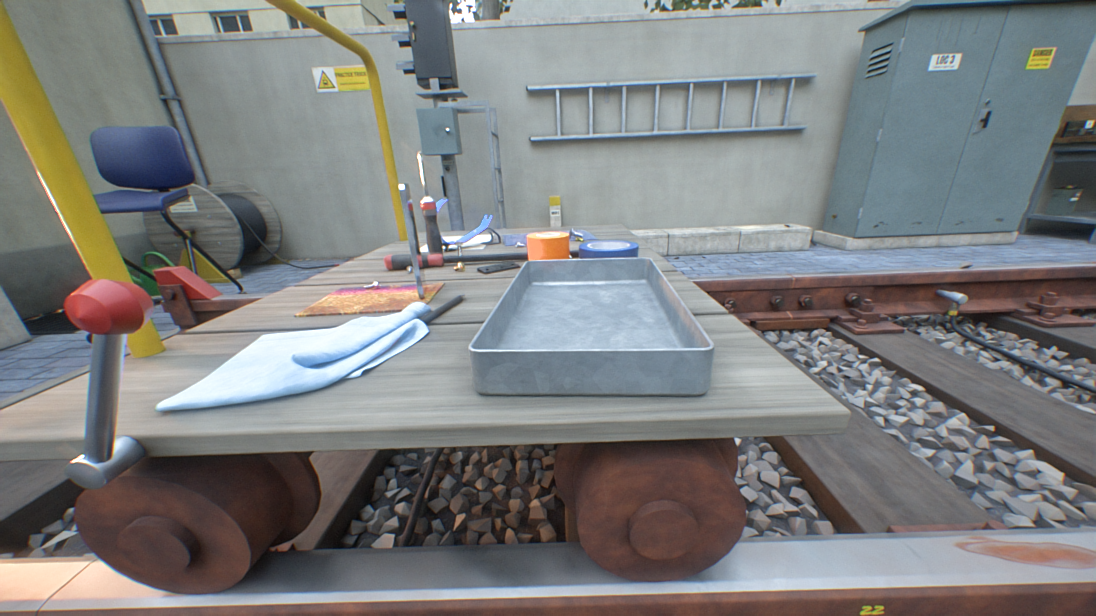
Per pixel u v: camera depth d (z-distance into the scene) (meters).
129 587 0.386
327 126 3.355
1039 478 0.721
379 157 3.449
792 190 3.556
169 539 0.334
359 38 3.116
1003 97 2.758
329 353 0.376
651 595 0.362
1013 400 0.903
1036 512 0.641
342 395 0.340
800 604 0.360
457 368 0.379
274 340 0.460
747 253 3.252
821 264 2.807
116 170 2.010
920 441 0.821
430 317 0.501
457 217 3.175
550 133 3.377
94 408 0.253
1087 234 3.412
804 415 0.290
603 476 0.326
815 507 0.712
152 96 3.130
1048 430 0.801
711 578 0.371
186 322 1.383
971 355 1.209
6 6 2.311
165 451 0.302
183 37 3.108
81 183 0.378
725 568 0.380
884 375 1.081
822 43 3.130
